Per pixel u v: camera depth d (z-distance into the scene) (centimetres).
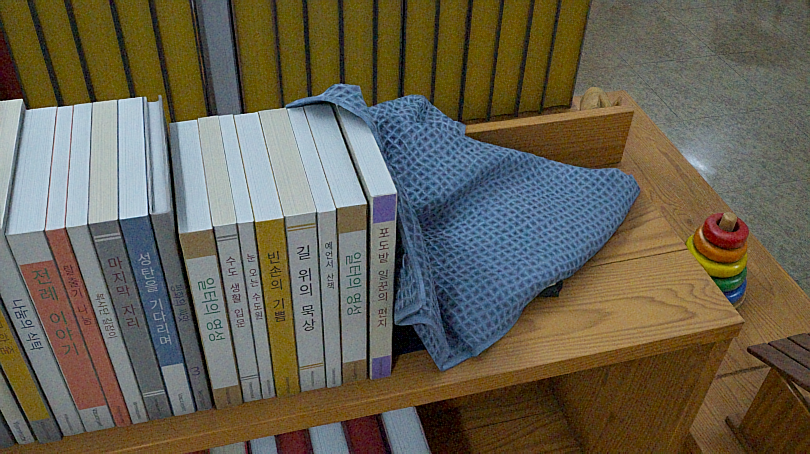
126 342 55.2
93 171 51.7
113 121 56.0
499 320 68.4
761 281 112.2
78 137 54.5
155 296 53.0
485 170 75.9
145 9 74.8
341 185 54.1
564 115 82.9
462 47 86.9
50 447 59.3
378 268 56.7
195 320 57.2
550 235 73.8
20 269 48.7
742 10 393.2
